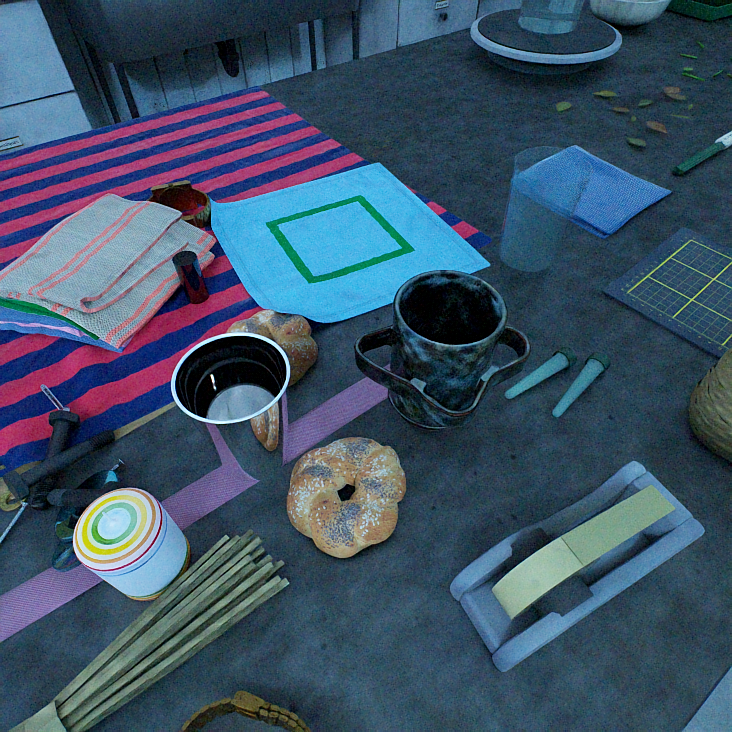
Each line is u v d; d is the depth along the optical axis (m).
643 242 0.581
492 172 0.684
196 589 0.307
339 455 0.370
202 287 0.502
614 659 0.308
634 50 0.983
